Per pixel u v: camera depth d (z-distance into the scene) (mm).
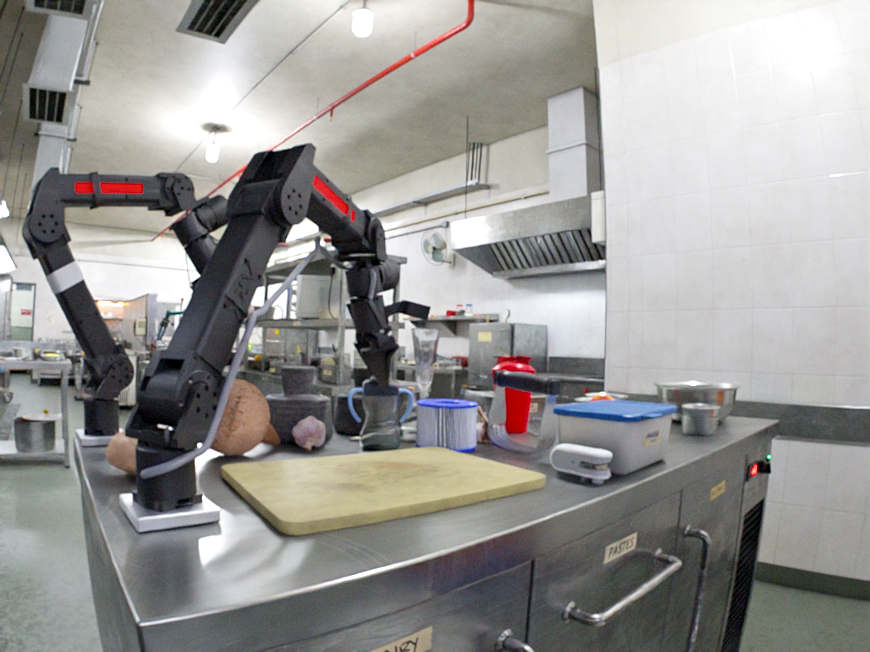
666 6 2512
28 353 3504
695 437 1025
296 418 900
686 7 2419
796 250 2056
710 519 927
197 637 292
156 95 4432
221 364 518
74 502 2793
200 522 454
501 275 5411
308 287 3075
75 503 2779
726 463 930
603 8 2836
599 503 604
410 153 6279
